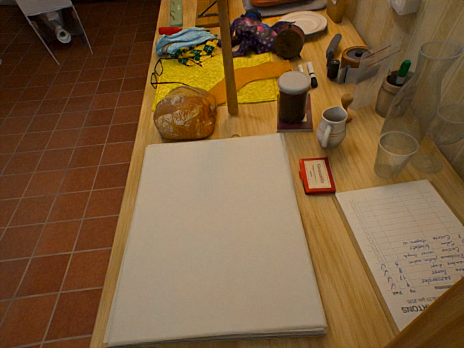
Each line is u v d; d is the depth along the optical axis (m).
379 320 0.559
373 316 0.564
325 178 0.756
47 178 1.957
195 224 0.684
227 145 0.839
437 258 0.616
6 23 3.478
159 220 0.701
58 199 1.838
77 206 1.791
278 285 0.582
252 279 0.593
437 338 0.190
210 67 1.150
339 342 0.542
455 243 0.633
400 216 0.681
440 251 0.625
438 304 0.183
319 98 0.979
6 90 2.650
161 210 0.718
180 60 1.176
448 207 0.685
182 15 1.452
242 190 0.734
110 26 3.305
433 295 0.574
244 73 1.096
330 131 0.756
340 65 1.047
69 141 2.168
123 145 2.094
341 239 0.663
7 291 1.503
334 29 1.246
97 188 1.865
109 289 0.641
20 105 2.498
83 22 3.416
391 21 1.009
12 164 2.066
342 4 1.223
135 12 3.481
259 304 0.563
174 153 0.837
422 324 0.203
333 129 0.778
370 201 0.712
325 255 0.644
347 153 0.819
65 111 2.400
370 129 0.868
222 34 0.780
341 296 0.590
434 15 0.818
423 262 0.613
